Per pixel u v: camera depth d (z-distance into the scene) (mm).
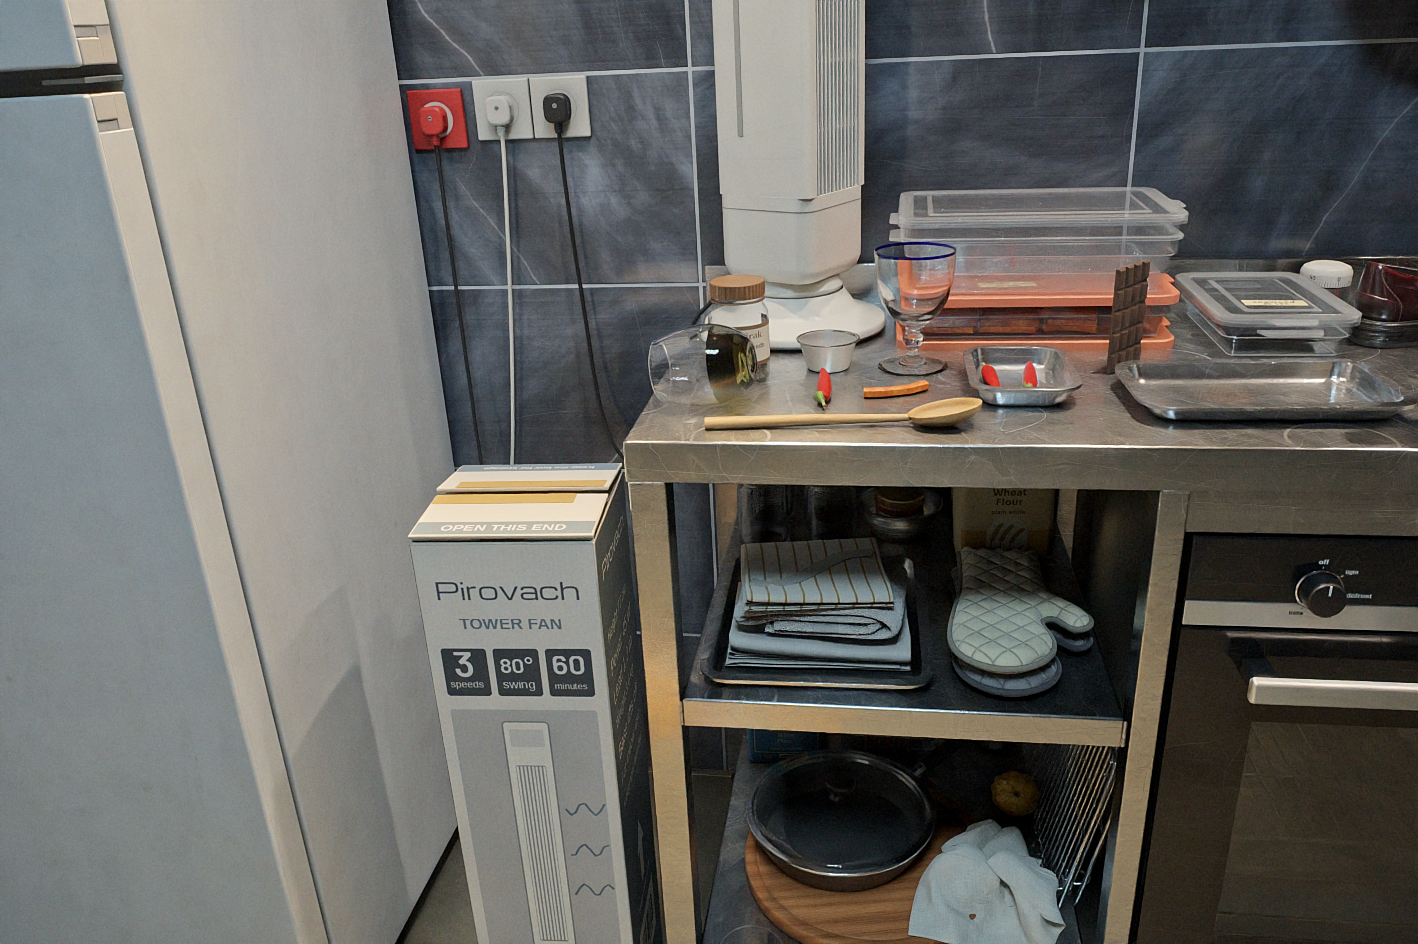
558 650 1171
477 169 1606
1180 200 1477
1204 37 1397
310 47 1302
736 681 1202
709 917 1405
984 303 1307
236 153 1156
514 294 1673
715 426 1110
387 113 1508
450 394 1755
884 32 1452
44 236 991
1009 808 1524
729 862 1497
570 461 1769
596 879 1292
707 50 1494
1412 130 1401
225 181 1137
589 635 1161
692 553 1801
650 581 1153
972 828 1463
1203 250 1498
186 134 1071
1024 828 1531
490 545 1128
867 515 1537
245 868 1268
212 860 1271
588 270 1641
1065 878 1386
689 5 1475
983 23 1430
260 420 1209
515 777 1242
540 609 1153
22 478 1100
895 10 1440
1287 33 1381
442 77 1562
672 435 1103
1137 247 1509
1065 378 1164
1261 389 1147
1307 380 1163
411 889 1622
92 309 1013
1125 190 1483
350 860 1431
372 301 1473
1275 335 1261
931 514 1511
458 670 1192
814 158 1301
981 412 1124
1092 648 1264
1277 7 1371
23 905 1354
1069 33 1419
